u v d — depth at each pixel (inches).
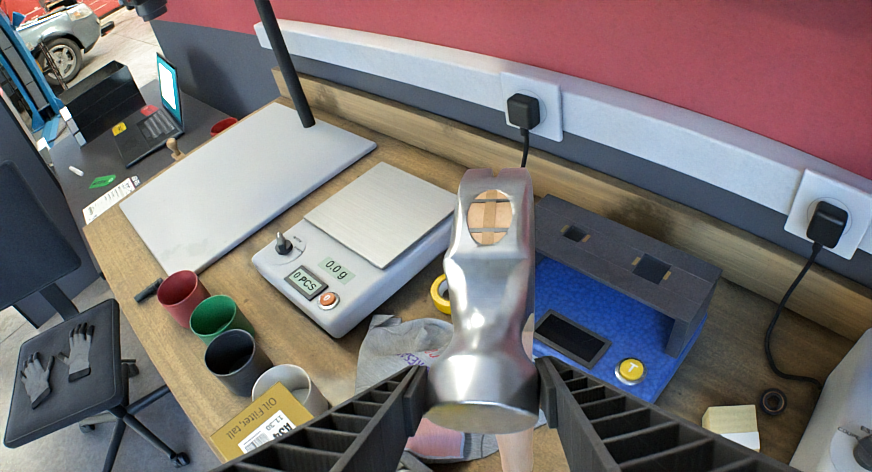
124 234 35.48
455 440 19.28
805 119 16.16
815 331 19.91
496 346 4.76
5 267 46.66
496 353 4.64
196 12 52.19
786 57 15.26
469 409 4.44
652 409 3.04
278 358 24.79
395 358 22.20
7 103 63.77
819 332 19.80
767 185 17.60
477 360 4.58
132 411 58.64
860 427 12.28
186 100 67.57
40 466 57.01
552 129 24.11
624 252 19.66
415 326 24.65
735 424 16.87
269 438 15.33
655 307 17.59
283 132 40.73
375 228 27.37
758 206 20.40
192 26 55.96
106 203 50.95
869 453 11.37
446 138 33.17
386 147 37.15
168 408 63.37
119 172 55.85
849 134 14.95
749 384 19.06
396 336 24.47
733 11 15.74
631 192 24.81
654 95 21.07
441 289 25.92
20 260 47.20
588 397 3.80
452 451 19.18
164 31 65.90
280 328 26.24
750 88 17.31
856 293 17.53
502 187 5.95
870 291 17.34
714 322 21.81
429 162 34.83
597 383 4.02
